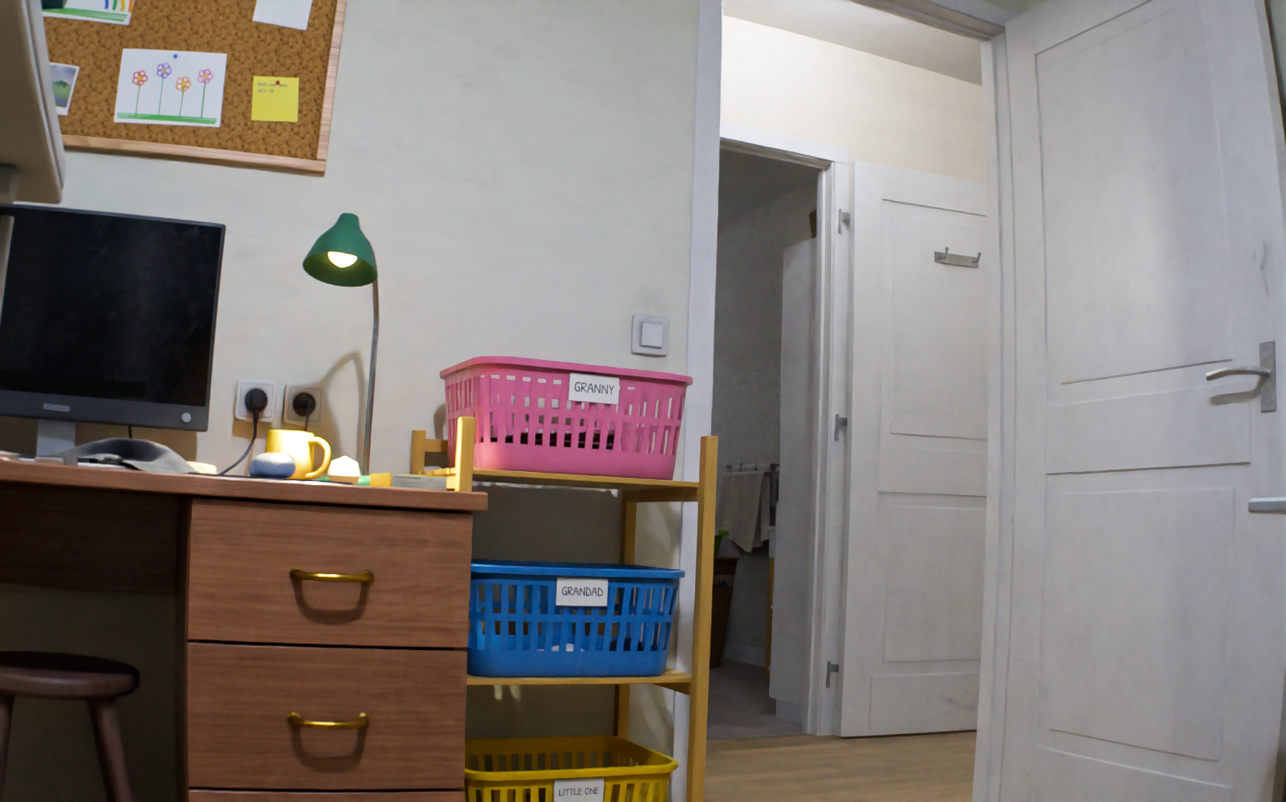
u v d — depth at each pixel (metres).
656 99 2.440
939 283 4.135
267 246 2.078
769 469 5.992
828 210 4.137
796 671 4.243
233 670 1.441
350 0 2.169
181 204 2.012
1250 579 2.025
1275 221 2.011
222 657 1.436
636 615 1.967
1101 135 2.496
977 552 4.098
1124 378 2.410
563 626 1.916
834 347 4.067
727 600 5.916
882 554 3.991
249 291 2.059
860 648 3.933
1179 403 2.243
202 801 1.406
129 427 1.874
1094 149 2.518
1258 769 1.938
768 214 6.348
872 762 3.478
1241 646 2.035
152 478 1.403
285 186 2.098
